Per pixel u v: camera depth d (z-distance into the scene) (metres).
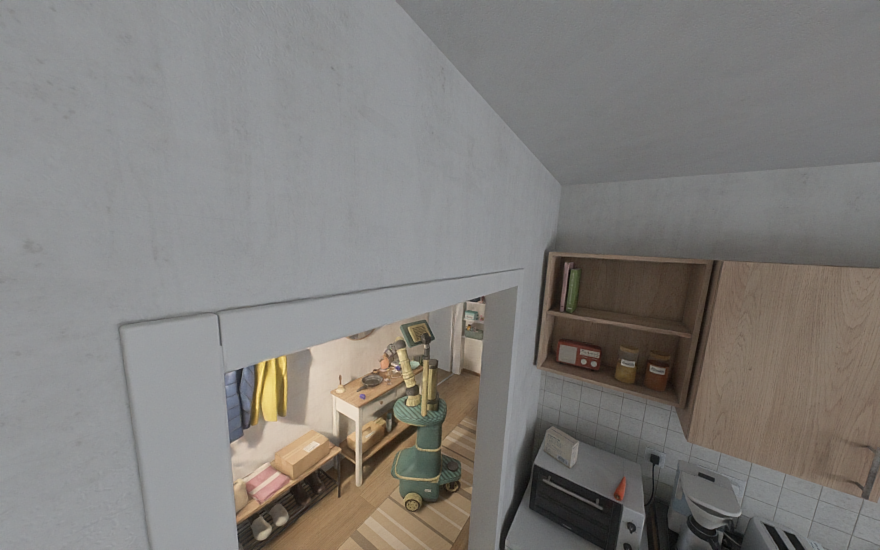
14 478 0.189
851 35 0.435
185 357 0.245
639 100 0.646
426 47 0.479
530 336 1.351
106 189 0.207
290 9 0.295
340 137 0.363
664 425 1.373
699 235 1.235
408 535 2.031
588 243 1.481
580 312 1.390
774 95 0.602
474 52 0.513
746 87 0.579
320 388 2.405
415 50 0.458
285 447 2.076
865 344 0.817
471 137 0.645
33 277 0.185
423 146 0.505
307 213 0.338
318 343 0.355
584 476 1.277
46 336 0.193
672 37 0.456
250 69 0.272
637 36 0.457
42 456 0.197
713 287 1.024
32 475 0.195
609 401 1.498
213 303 0.270
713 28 0.434
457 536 2.040
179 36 0.229
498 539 1.251
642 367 1.389
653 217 1.318
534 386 1.572
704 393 1.030
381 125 0.418
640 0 0.392
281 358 1.931
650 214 1.323
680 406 1.129
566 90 0.620
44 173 0.184
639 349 1.388
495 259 0.858
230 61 0.258
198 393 0.256
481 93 0.648
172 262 0.242
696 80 0.564
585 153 1.010
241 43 0.264
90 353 0.210
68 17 0.185
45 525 0.202
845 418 0.852
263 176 0.293
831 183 1.021
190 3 0.232
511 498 1.435
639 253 1.362
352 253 0.402
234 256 0.280
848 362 0.837
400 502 2.287
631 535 1.130
